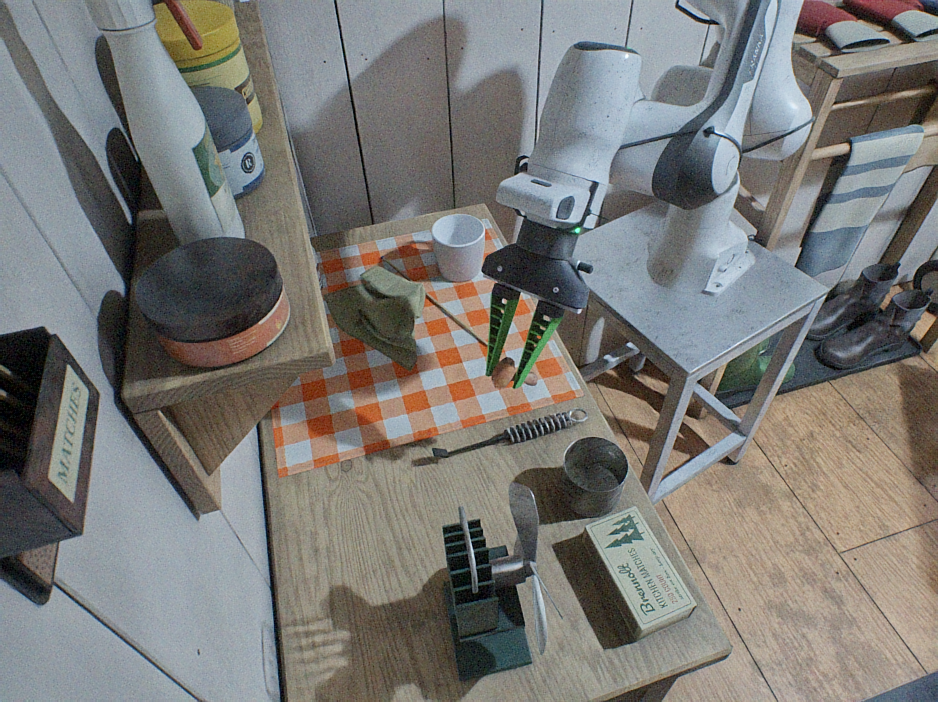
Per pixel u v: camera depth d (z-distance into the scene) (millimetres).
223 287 395
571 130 618
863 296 1925
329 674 640
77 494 244
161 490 439
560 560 719
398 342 943
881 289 1906
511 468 801
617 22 1184
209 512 497
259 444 849
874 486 1623
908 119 1608
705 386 1688
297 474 798
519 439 818
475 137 1260
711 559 1494
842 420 1764
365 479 793
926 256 2082
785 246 1813
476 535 575
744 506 1587
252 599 617
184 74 532
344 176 1231
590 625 670
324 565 717
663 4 1189
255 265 409
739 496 1606
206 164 421
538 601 596
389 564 717
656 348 1139
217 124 488
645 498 771
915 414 1776
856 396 1821
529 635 663
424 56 1117
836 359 1867
